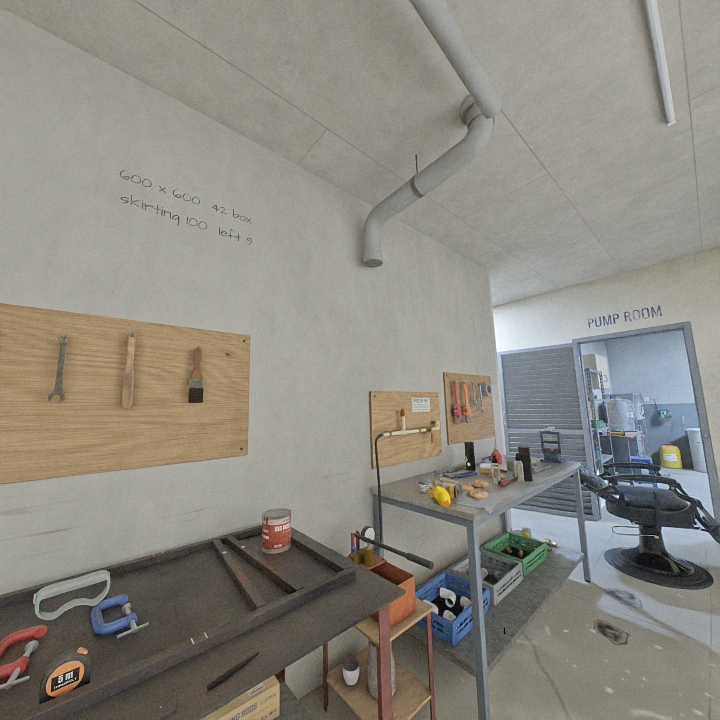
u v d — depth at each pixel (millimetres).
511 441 3961
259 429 1424
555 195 2078
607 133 1593
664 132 1588
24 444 921
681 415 5841
